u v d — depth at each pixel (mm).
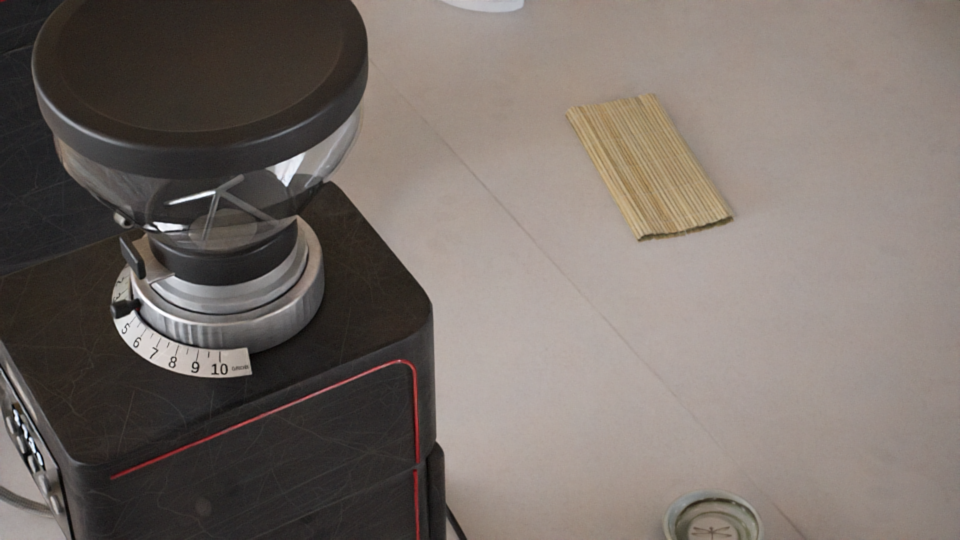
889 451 2017
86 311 1423
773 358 2115
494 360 2115
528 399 2073
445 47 2527
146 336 1391
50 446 1362
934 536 1936
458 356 2120
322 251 1469
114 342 1400
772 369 2103
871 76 2477
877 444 2024
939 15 2571
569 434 2036
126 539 1373
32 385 1371
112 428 1340
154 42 1294
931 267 2219
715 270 2217
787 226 2271
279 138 1227
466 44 2532
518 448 2023
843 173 2340
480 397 2076
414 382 1432
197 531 1406
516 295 2189
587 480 1991
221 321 1367
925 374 2097
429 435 1488
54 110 1243
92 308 1426
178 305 1378
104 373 1378
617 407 2064
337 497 1465
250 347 1383
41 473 1421
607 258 2233
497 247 2248
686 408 2063
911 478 1991
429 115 2425
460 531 1934
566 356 2119
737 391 2080
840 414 2055
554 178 2336
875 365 2107
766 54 2512
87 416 1348
